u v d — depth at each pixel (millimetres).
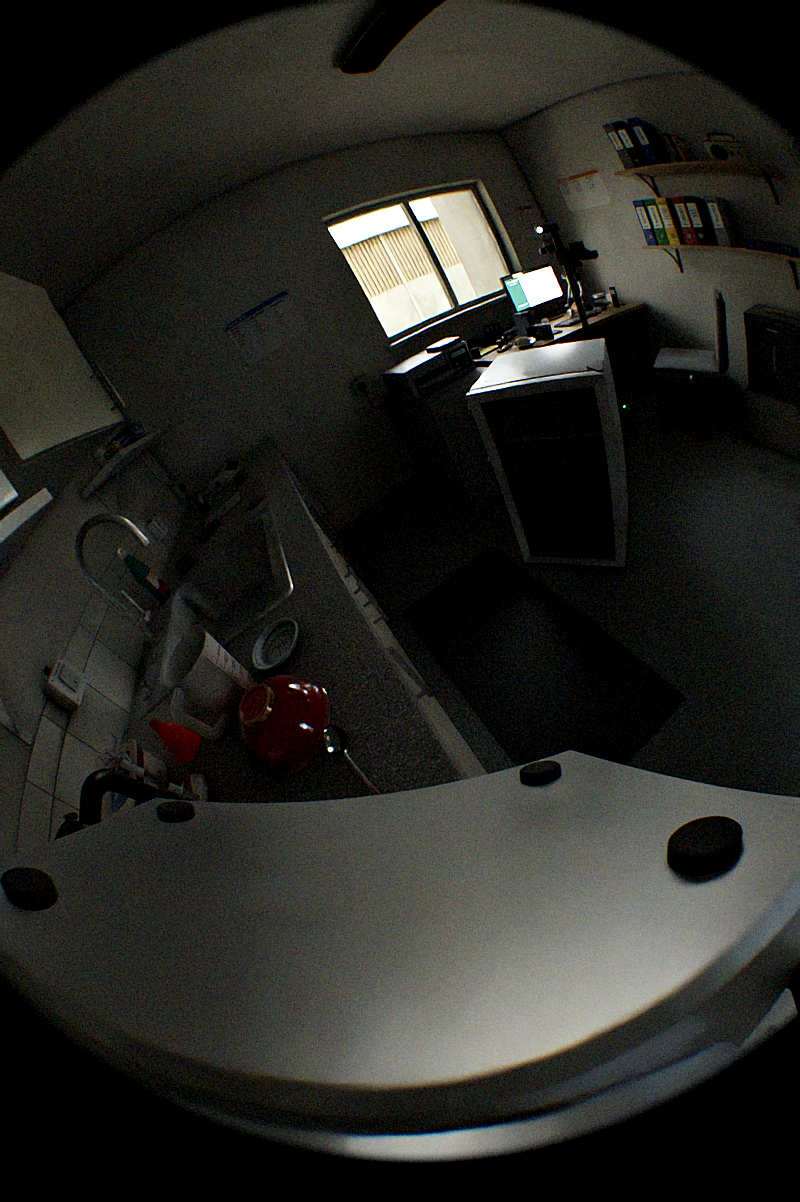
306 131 748
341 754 356
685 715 903
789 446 1192
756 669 838
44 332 383
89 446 631
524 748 1104
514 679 1302
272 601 644
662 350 1699
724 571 1131
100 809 192
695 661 995
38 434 340
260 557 1068
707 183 596
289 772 369
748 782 639
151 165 421
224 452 1870
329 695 434
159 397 1523
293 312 1638
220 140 522
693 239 926
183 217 993
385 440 2302
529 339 1715
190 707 543
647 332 1953
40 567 540
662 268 1418
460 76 453
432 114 867
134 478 1304
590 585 1428
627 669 1113
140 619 749
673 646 1076
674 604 1174
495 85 538
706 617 1067
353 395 2060
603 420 971
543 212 1752
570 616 1372
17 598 429
